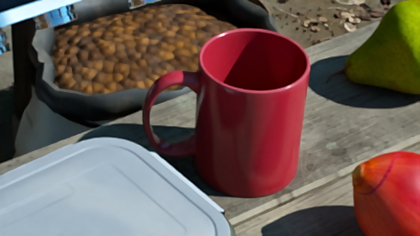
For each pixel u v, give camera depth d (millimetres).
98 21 1709
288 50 924
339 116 1010
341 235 898
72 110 1545
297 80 879
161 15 1707
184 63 1620
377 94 1037
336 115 1011
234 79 952
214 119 893
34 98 1631
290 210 916
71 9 574
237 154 900
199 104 905
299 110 898
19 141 1665
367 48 1020
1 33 465
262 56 940
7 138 2209
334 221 909
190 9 1742
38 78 1555
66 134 1575
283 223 905
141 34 1660
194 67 1619
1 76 2355
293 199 934
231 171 911
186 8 1743
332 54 1080
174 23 1690
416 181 842
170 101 1015
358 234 899
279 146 901
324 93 1034
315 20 2560
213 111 889
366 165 855
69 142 966
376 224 850
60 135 1578
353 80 1037
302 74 914
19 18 465
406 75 1002
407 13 1001
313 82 1046
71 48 1638
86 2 1705
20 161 945
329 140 985
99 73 1600
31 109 1641
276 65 940
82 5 1700
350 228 904
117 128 983
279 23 2551
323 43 1093
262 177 913
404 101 1031
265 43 932
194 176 941
